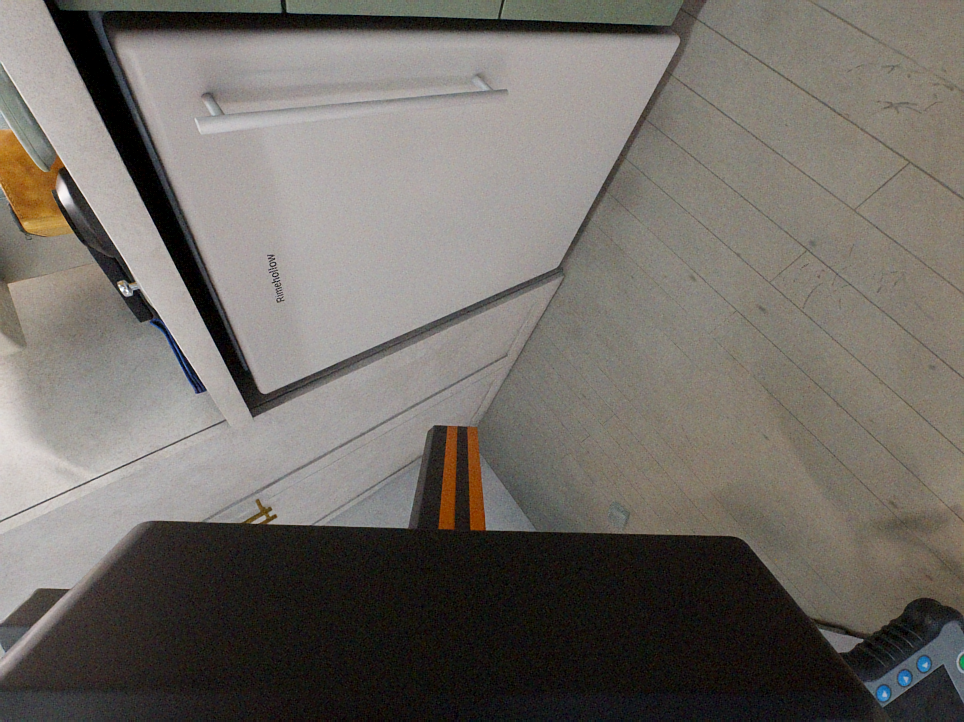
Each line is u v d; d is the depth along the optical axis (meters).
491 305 1.019
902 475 0.734
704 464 1.066
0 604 0.684
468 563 0.054
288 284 0.555
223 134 0.367
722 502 1.072
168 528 0.055
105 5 0.265
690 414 1.036
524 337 1.366
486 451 2.086
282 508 1.196
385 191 0.537
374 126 0.455
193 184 0.384
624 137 0.808
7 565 0.620
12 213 0.391
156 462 0.647
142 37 0.290
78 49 0.667
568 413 1.426
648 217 0.905
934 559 0.748
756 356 0.849
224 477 0.838
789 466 0.891
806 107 0.630
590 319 1.164
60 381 0.669
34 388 0.654
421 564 0.053
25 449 0.607
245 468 0.866
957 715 0.495
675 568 0.056
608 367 1.188
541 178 0.738
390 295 0.726
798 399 0.819
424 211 0.613
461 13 0.418
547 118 0.624
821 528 0.892
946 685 0.496
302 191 0.461
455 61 0.455
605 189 0.958
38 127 0.327
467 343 1.110
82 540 0.694
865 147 0.599
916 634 0.497
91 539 0.709
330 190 0.483
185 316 0.461
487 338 1.177
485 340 1.179
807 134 0.643
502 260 0.886
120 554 0.051
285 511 1.232
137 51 0.291
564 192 0.828
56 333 0.708
